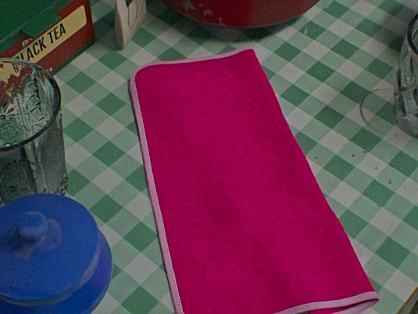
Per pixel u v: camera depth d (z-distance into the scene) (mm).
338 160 590
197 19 654
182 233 541
